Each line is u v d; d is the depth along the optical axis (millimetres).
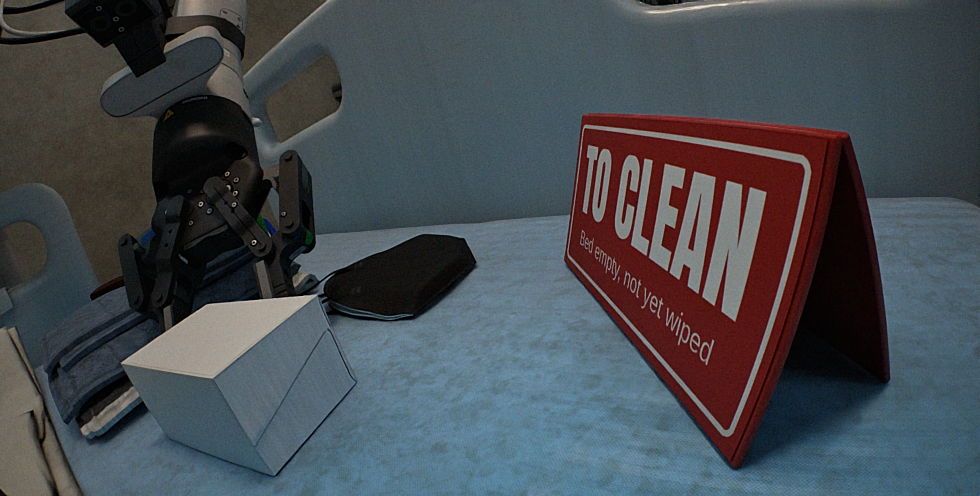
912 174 231
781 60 259
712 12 272
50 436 191
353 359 212
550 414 141
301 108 1763
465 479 123
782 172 88
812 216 78
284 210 227
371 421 162
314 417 163
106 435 188
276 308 172
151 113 235
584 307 202
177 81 229
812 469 87
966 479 59
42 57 899
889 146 236
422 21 405
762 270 94
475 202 468
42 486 136
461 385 172
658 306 145
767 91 275
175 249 216
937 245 146
